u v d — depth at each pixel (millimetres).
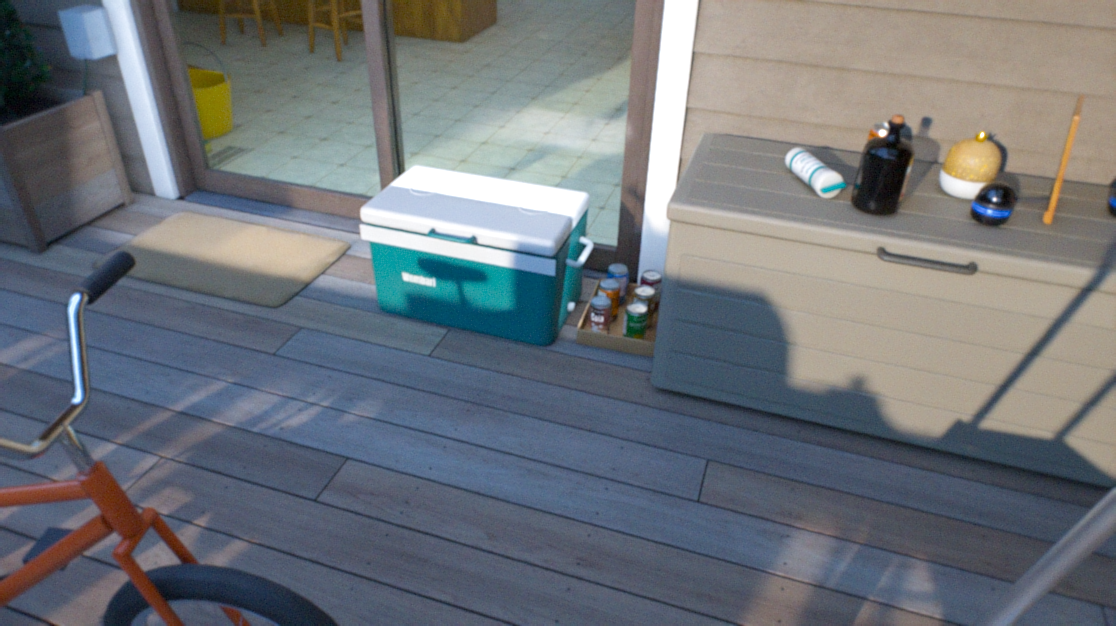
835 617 1523
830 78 2038
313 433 1924
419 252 2204
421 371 2141
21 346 2192
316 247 2693
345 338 2261
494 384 2101
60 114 2599
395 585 1561
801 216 1724
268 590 1101
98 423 1935
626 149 2349
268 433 1920
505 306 2209
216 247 2674
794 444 1932
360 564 1601
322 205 2894
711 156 2004
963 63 1917
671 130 2229
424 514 1716
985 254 1610
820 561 1635
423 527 1685
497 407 2023
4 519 1676
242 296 2420
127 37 2670
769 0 1990
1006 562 1644
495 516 1716
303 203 2918
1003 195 1663
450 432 1939
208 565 1108
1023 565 1639
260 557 1609
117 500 1027
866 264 1712
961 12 1861
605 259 2572
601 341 2239
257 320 2327
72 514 1692
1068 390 1709
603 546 1654
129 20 2643
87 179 2749
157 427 1928
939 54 1925
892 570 1620
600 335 2229
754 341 1898
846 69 2017
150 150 2904
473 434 1935
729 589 1571
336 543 1644
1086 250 1622
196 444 1882
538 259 2084
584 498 1767
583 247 2366
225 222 2833
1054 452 1797
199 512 1706
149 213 2894
